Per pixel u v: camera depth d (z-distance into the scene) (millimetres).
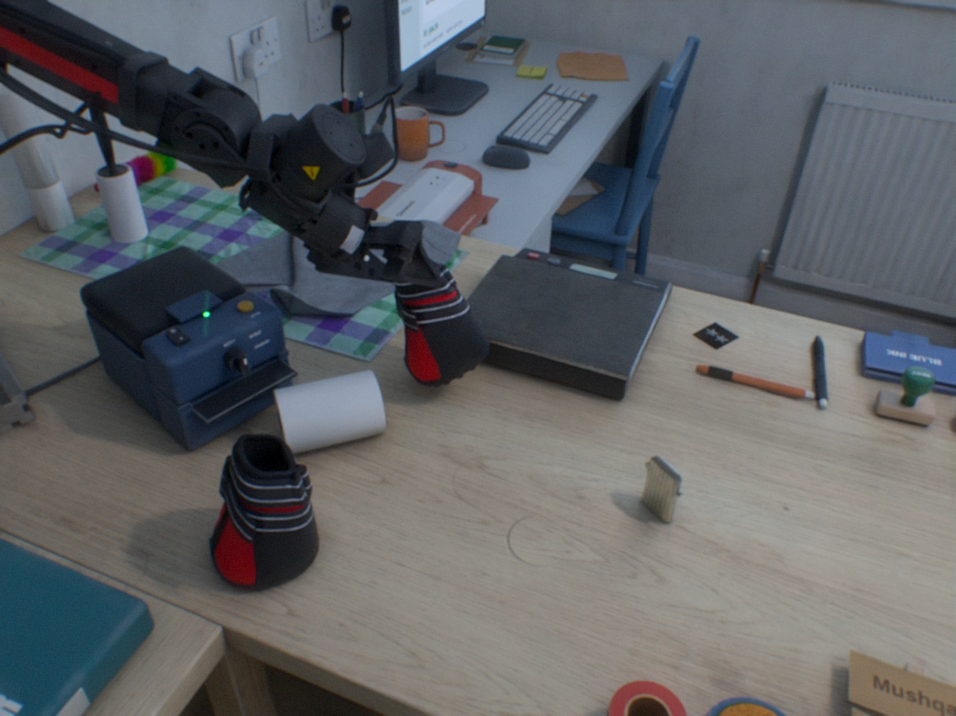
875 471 882
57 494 827
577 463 880
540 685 681
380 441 898
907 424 942
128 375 900
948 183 2201
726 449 903
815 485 864
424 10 1860
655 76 2306
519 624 725
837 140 2249
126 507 817
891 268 2394
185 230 1233
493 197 1607
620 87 2182
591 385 957
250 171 699
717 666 699
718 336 1060
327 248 791
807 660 705
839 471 881
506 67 2277
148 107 700
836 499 850
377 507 825
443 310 866
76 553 772
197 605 732
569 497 842
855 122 2205
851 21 2138
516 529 808
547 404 952
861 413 955
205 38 1502
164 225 1243
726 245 2635
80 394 945
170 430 884
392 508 825
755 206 2523
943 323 2493
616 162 2620
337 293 1105
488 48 2345
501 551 787
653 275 2785
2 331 1032
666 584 762
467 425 921
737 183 2504
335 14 1832
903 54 2134
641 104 2399
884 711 651
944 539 812
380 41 2084
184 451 879
